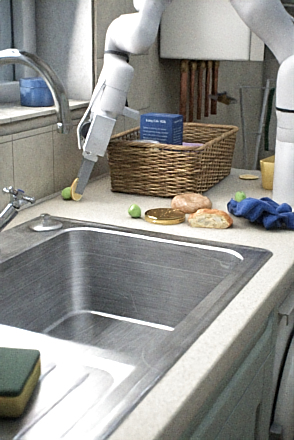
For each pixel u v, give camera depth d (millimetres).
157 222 1352
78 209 1453
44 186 1517
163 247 1254
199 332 876
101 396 734
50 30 1675
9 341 854
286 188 1504
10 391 682
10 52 1028
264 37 1498
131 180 1573
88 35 1633
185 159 1498
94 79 1668
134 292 1299
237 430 1094
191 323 904
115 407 704
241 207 1320
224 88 2571
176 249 1243
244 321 918
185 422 734
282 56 1508
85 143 1458
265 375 1228
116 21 1459
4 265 1137
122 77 1452
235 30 1867
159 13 1456
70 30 1651
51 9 1659
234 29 1867
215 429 975
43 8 1668
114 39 1459
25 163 1438
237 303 977
